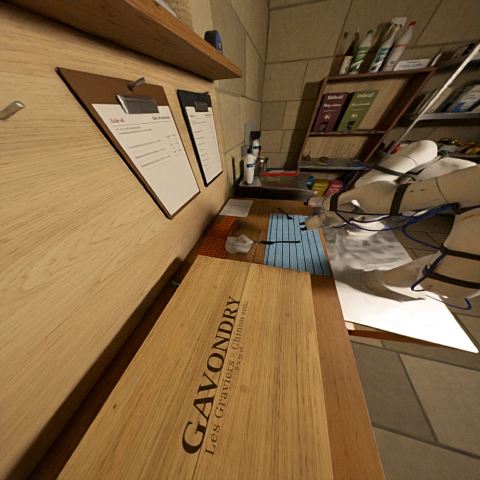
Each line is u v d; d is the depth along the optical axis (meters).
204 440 0.199
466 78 1.150
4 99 0.149
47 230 0.198
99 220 0.256
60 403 0.256
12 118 0.156
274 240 0.637
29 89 0.162
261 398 0.226
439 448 0.642
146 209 0.349
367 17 1.018
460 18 0.959
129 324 0.371
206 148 0.540
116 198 0.276
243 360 0.261
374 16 1.011
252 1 0.752
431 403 0.739
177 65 0.342
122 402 0.228
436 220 1.887
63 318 0.235
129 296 0.353
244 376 0.245
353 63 1.122
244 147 1.094
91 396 0.300
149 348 0.280
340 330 0.372
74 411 0.282
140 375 0.251
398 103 1.291
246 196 1.097
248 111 1.099
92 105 0.208
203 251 0.601
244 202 0.919
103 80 0.214
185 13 0.252
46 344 0.221
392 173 0.416
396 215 0.332
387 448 0.647
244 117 1.032
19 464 0.219
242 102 0.926
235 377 0.245
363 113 1.312
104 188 0.253
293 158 1.943
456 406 0.729
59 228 0.209
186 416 0.215
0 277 0.169
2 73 0.145
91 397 0.299
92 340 0.288
